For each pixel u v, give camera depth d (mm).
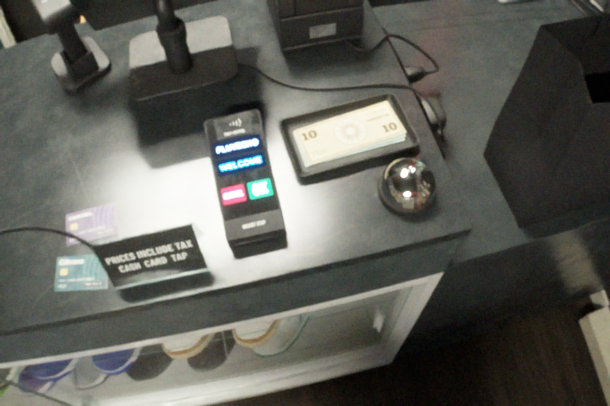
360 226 720
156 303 675
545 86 693
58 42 930
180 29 774
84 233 720
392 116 802
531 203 796
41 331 693
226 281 684
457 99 996
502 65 1043
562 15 1136
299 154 775
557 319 1688
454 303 1101
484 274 969
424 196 701
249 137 713
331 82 847
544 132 748
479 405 1558
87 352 817
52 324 662
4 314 658
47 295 673
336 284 787
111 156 786
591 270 1255
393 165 719
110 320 710
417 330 1237
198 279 686
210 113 821
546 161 738
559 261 1059
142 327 762
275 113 818
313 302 836
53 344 751
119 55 898
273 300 783
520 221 846
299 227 721
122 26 939
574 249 1013
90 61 840
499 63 1046
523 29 1103
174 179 762
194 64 863
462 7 1137
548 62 663
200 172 767
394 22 1107
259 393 1466
